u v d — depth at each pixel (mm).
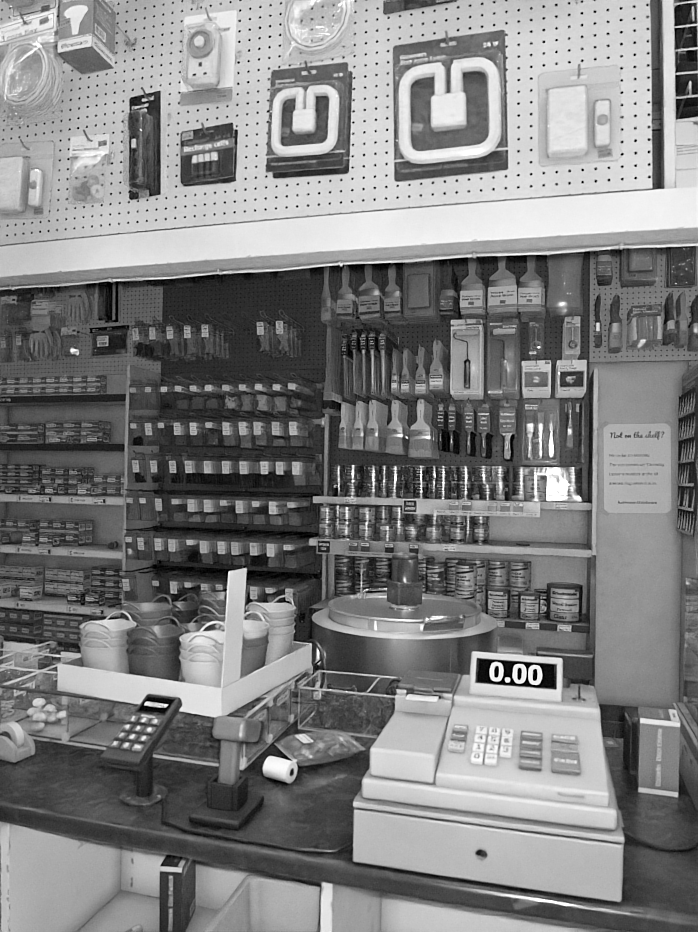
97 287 4100
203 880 1622
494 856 1064
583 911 1024
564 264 3130
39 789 1367
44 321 3904
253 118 1592
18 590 3996
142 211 1664
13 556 4221
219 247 1608
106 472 4059
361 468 3511
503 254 1513
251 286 3841
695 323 3077
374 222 1512
